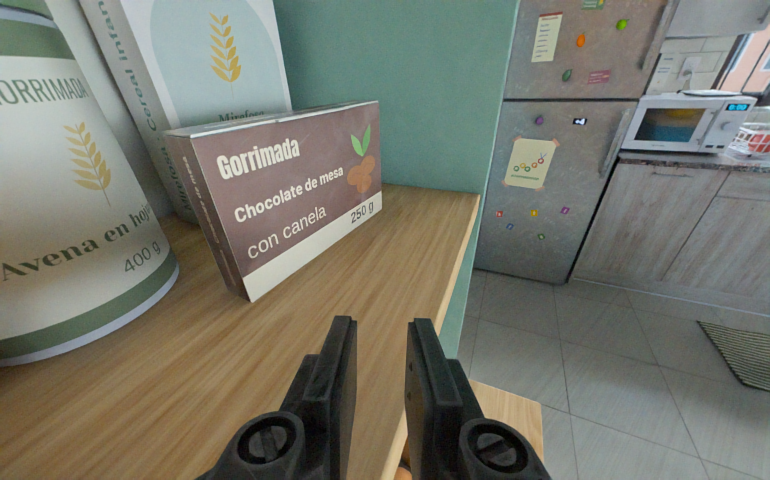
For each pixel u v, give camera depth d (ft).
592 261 6.289
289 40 0.970
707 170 4.800
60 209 0.398
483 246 6.767
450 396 0.178
